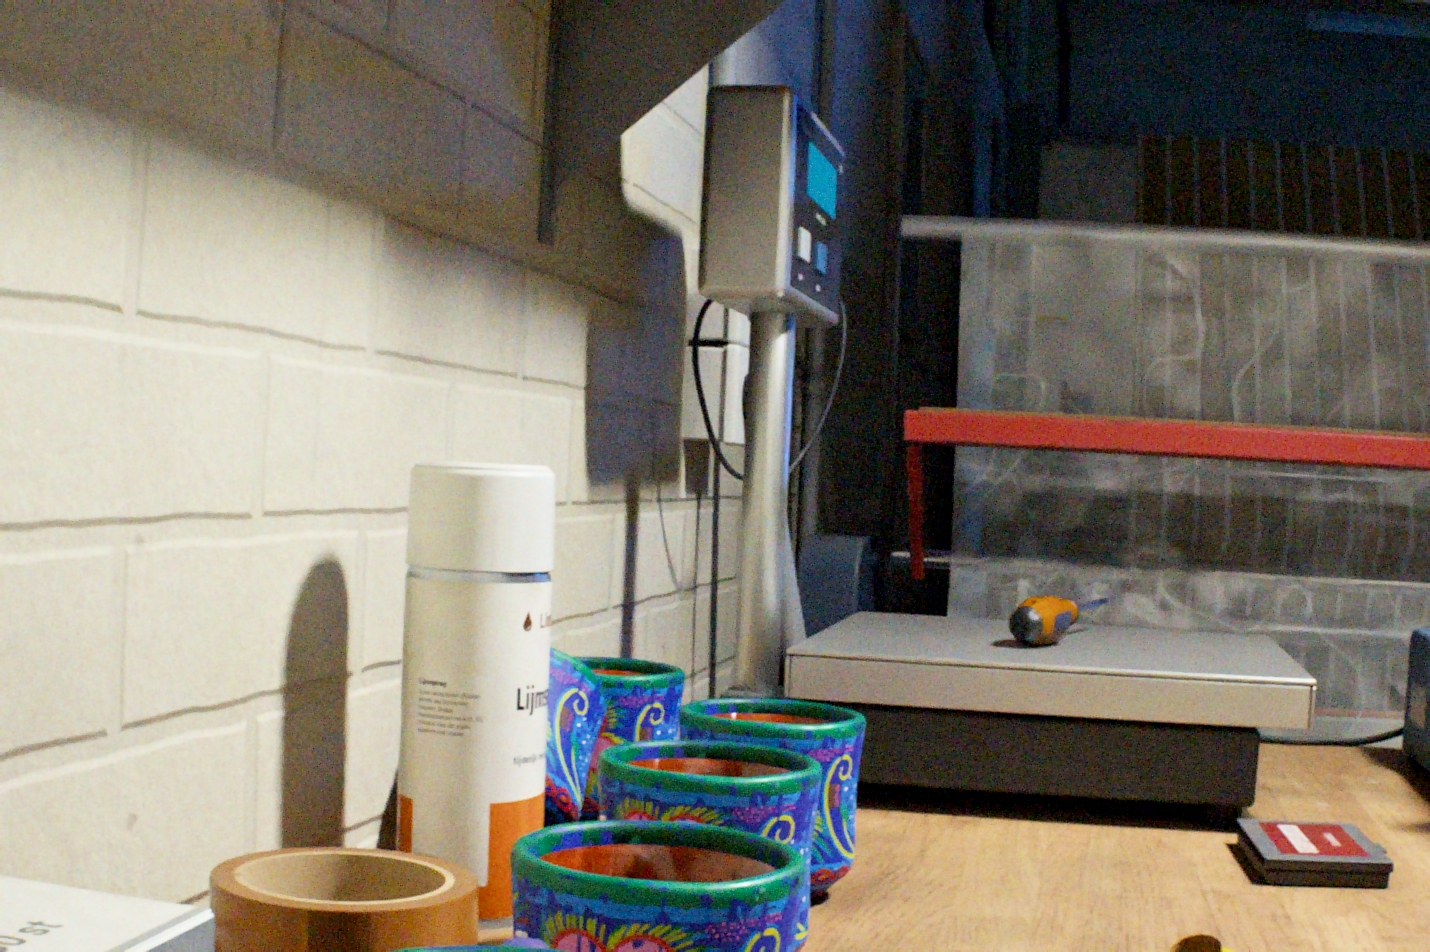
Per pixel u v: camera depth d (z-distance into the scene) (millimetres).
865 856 946
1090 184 3968
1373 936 783
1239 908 841
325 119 762
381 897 679
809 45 1939
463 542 754
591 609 1215
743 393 1453
